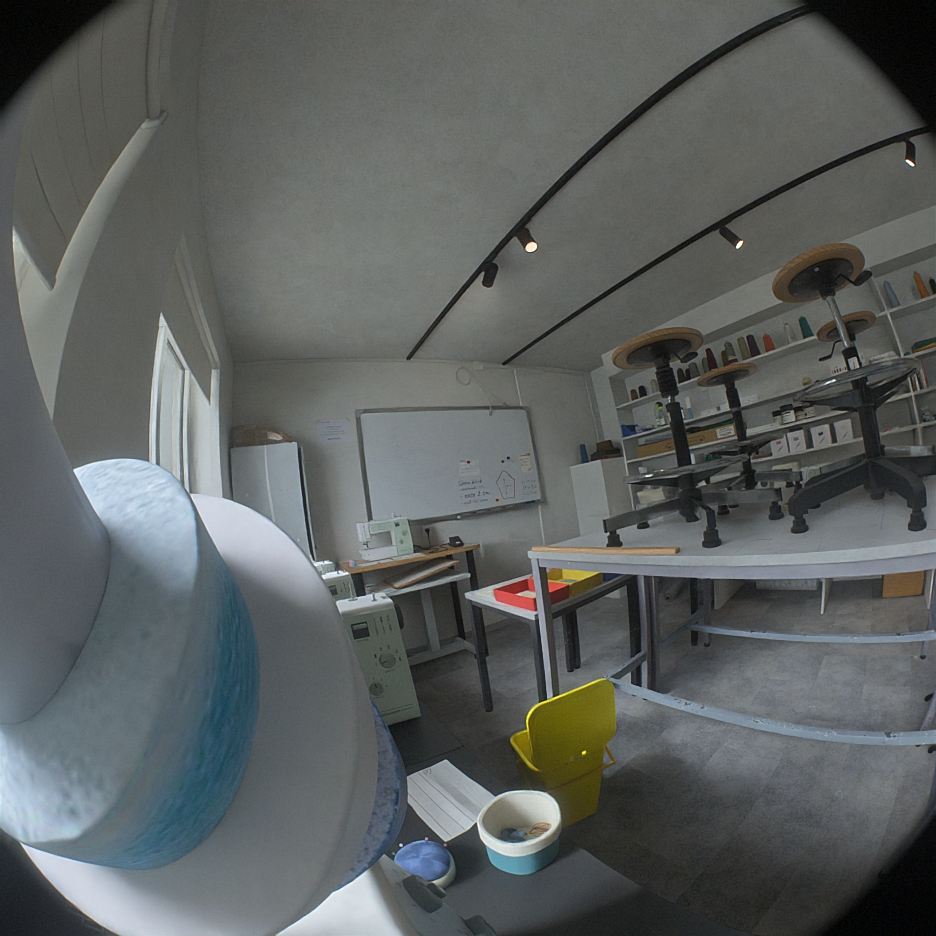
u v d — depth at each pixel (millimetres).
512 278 2088
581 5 336
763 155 781
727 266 1847
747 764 754
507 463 3422
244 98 559
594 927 134
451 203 1369
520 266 1959
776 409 2234
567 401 3946
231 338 2092
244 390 2468
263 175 944
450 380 3310
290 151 874
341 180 1104
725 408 2510
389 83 680
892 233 658
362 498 2798
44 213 165
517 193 1332
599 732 849
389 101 760
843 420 1535
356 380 2903
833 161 545
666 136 879
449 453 3162
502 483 3365
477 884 238
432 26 460
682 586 2997
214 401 1844
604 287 2252
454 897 217
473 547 2628
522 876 242
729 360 2391
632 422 3710
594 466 3481
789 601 1868
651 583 1565
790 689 1022
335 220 1338
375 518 2790
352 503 2757
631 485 3543
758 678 1249
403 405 3065
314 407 2716
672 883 406
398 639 722
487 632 3109
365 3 329
